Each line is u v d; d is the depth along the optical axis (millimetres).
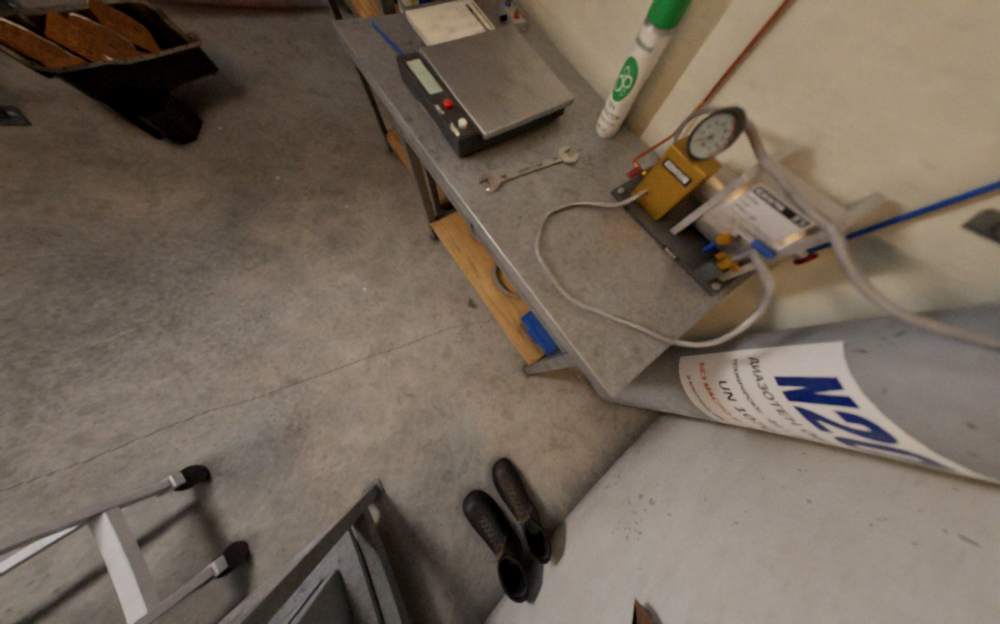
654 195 535
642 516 824
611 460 1126
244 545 888
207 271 1156
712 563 633
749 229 456
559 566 870
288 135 1457
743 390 550
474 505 937
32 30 1199
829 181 485
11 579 856
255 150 1393
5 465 920
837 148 464
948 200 420
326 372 1079
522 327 1110
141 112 1247
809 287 574
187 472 899
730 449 845
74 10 1229
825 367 443
